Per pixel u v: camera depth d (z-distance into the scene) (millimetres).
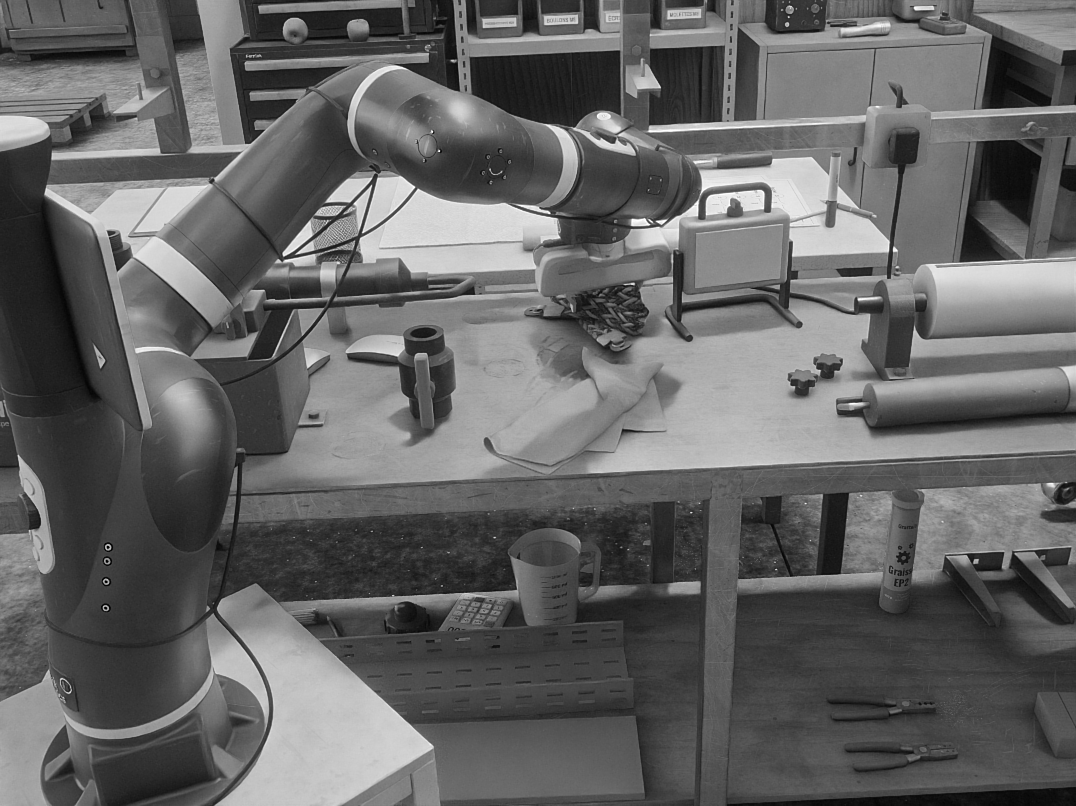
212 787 1029
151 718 990
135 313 1075
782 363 1546
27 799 1039
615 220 1532
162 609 945
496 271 1863
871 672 1835
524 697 1815
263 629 1247
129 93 7823
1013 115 1685
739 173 2308
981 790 1622
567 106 4111
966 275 1436
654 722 1753
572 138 1192
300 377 1462
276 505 1313
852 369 1521
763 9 3972
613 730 1723
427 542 2744
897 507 1876
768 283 1648
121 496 920
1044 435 1341
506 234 2009
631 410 1431
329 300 1269
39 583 2657
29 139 791
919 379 1364
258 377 1323
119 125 6947
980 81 3648
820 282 1823
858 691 1797
